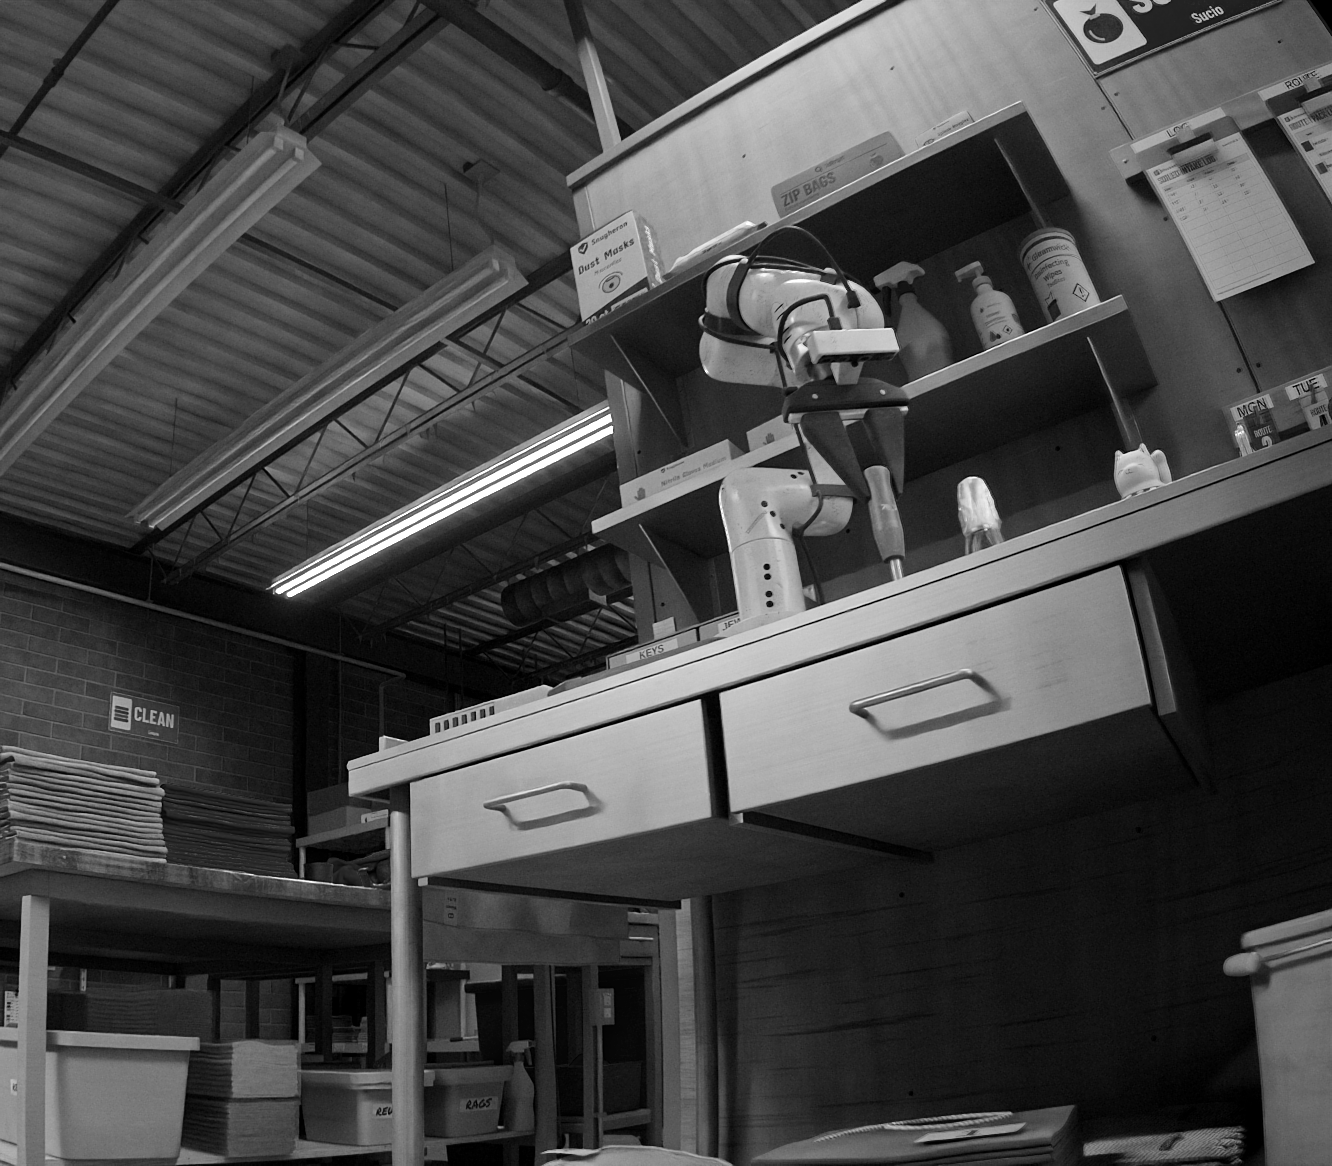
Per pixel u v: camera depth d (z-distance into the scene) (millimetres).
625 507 1742
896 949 1437
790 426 1556
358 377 4034
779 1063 1550
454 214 3951
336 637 7797
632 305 1802
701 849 1103
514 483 6054
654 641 1634
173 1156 2345
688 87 3230
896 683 798
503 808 1124
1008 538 1399
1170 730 663
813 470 1192
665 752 977
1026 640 707
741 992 1641
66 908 2998
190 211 3164
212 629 7252
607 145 2330
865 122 1681
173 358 4895
